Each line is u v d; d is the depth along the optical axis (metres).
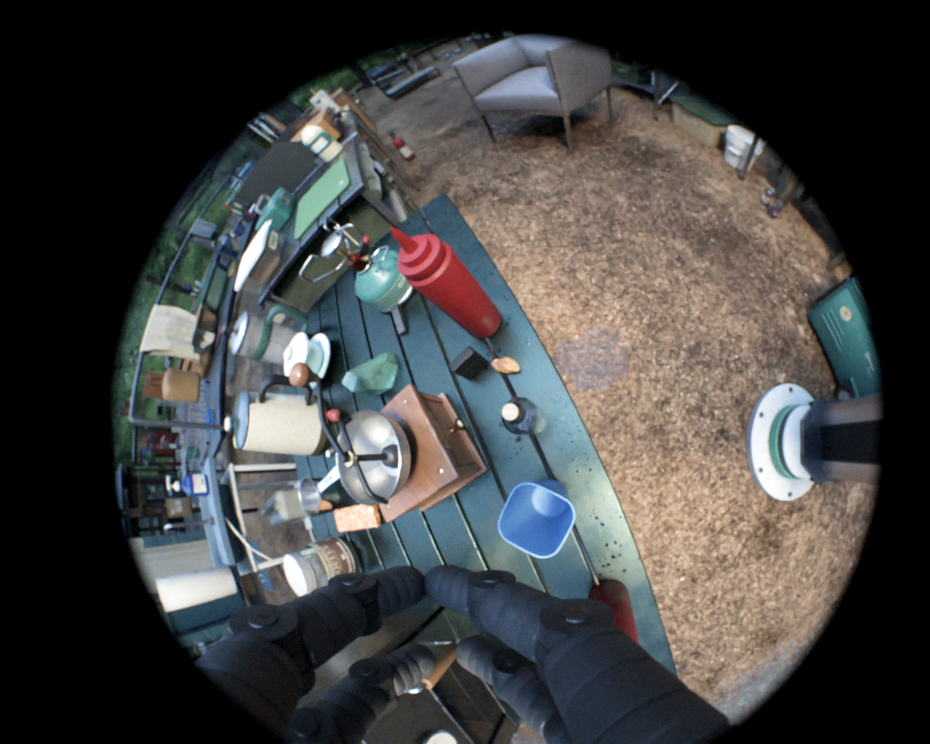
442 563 0.365
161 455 3.877
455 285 0.241
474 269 0.382
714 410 0.818
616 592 0.252
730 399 0.794
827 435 0.474
